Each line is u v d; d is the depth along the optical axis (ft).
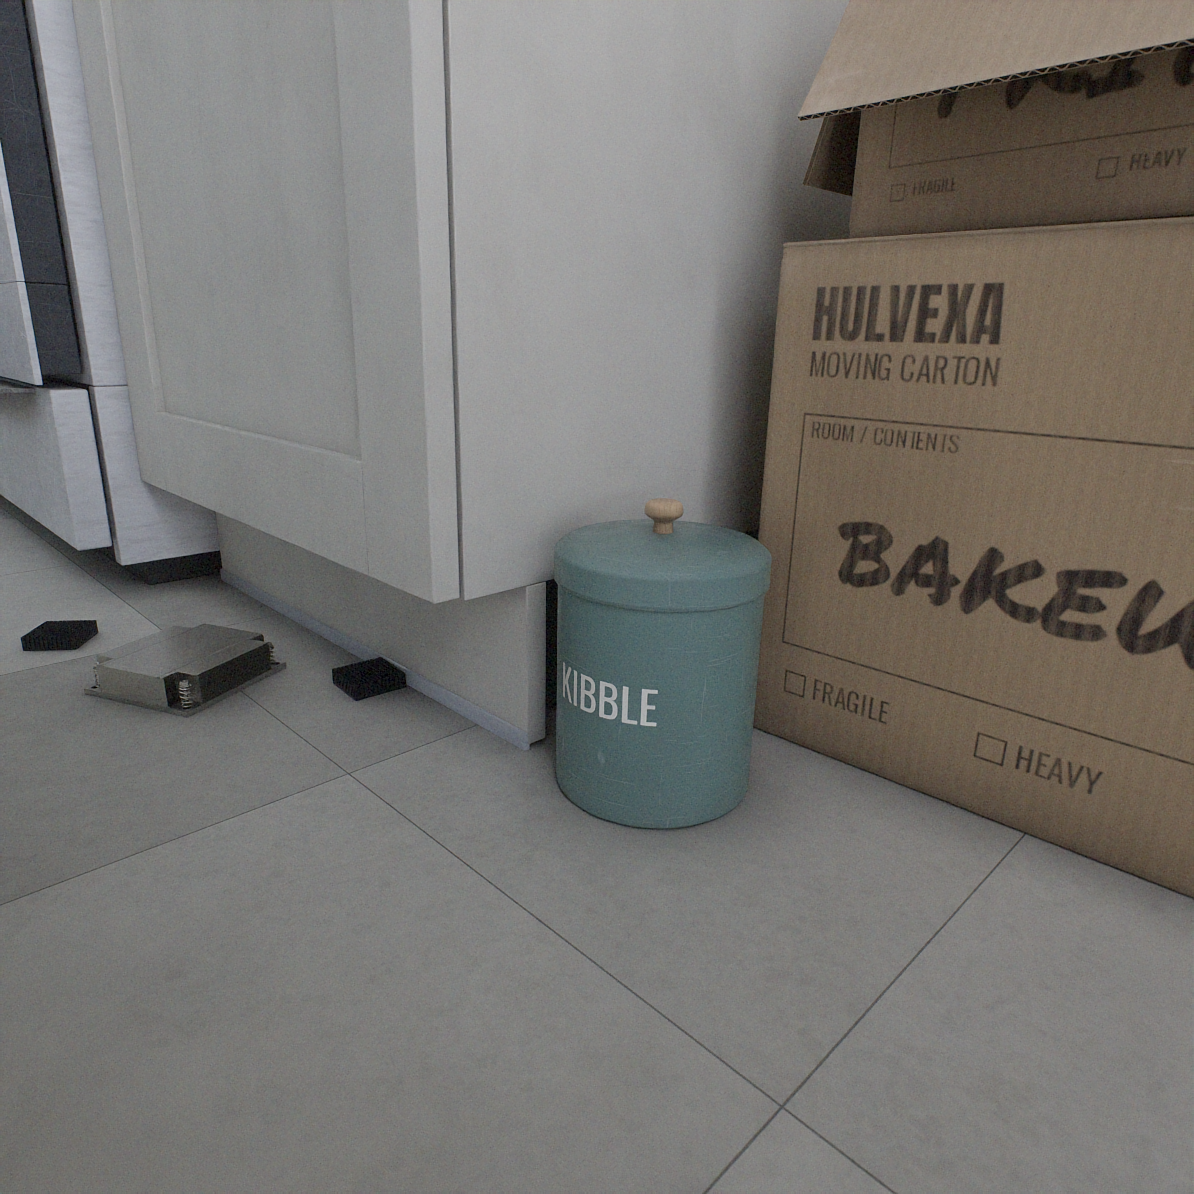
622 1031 1.021
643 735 1.384
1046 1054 1.003
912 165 1.472
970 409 1.369
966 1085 0.959
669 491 1.844
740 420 1.973
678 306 1.725
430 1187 0.829
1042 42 1.123
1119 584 1.272
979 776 1.489
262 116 1.608
